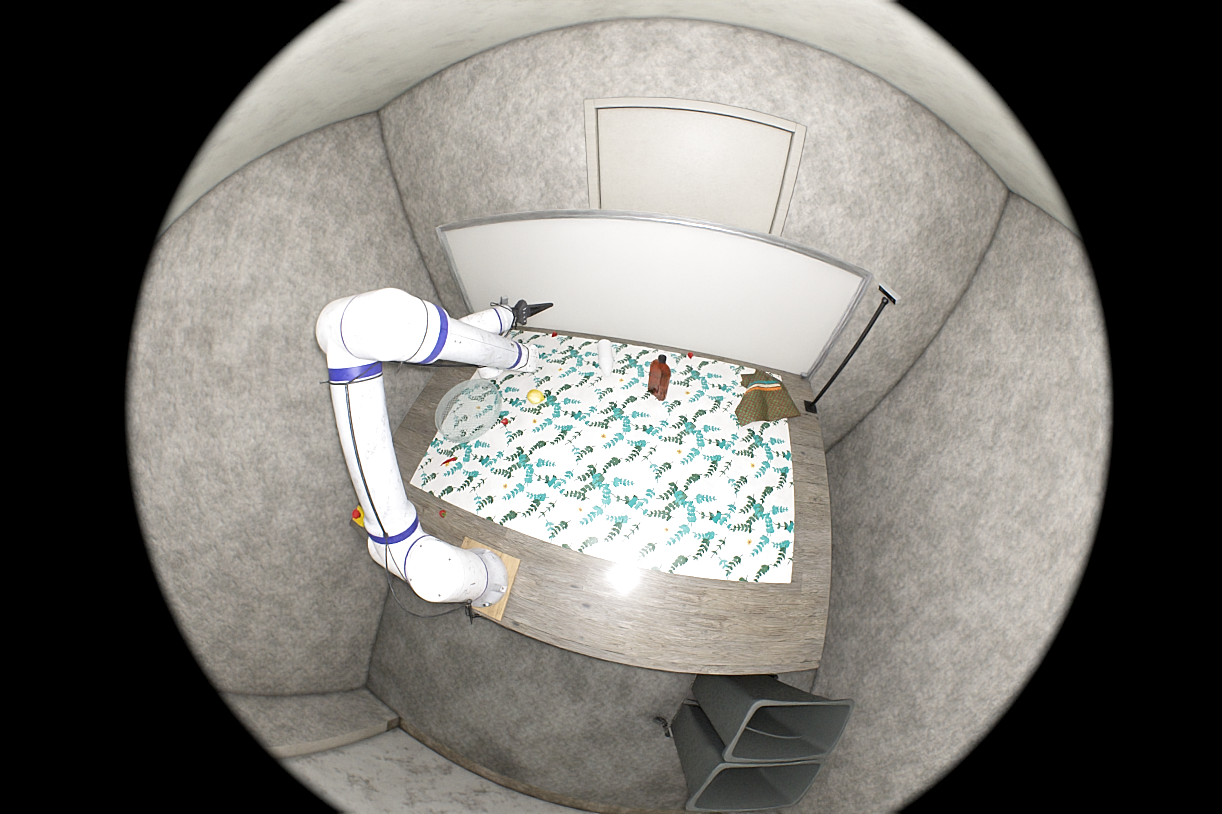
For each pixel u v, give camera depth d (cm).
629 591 71.1
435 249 123.3
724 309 106.6
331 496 92.0
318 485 83.8
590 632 63.4
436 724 71.2
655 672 111.7
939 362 78.3
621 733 85.2
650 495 89.2
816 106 37.3
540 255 105.1
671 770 63.7
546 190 91.7
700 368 122.7
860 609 92.0
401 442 100.0
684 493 89.3
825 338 100.2
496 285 122.6
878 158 40.7
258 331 43.1
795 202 71.4
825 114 38.3
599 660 117.1
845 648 85.3
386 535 46.0
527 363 89.3
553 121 65.4
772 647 56.1
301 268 56.2
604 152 77.2
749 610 64.8
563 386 116.9
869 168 46.0
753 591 68.4
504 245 103.0
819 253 71.1
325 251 65.5
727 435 102.1
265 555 42.2
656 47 35.6
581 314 128.1
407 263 119.7
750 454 97.0
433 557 49.6
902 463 100.8
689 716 75.3
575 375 120.5
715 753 40.7
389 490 47.8
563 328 138.1
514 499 88.0
